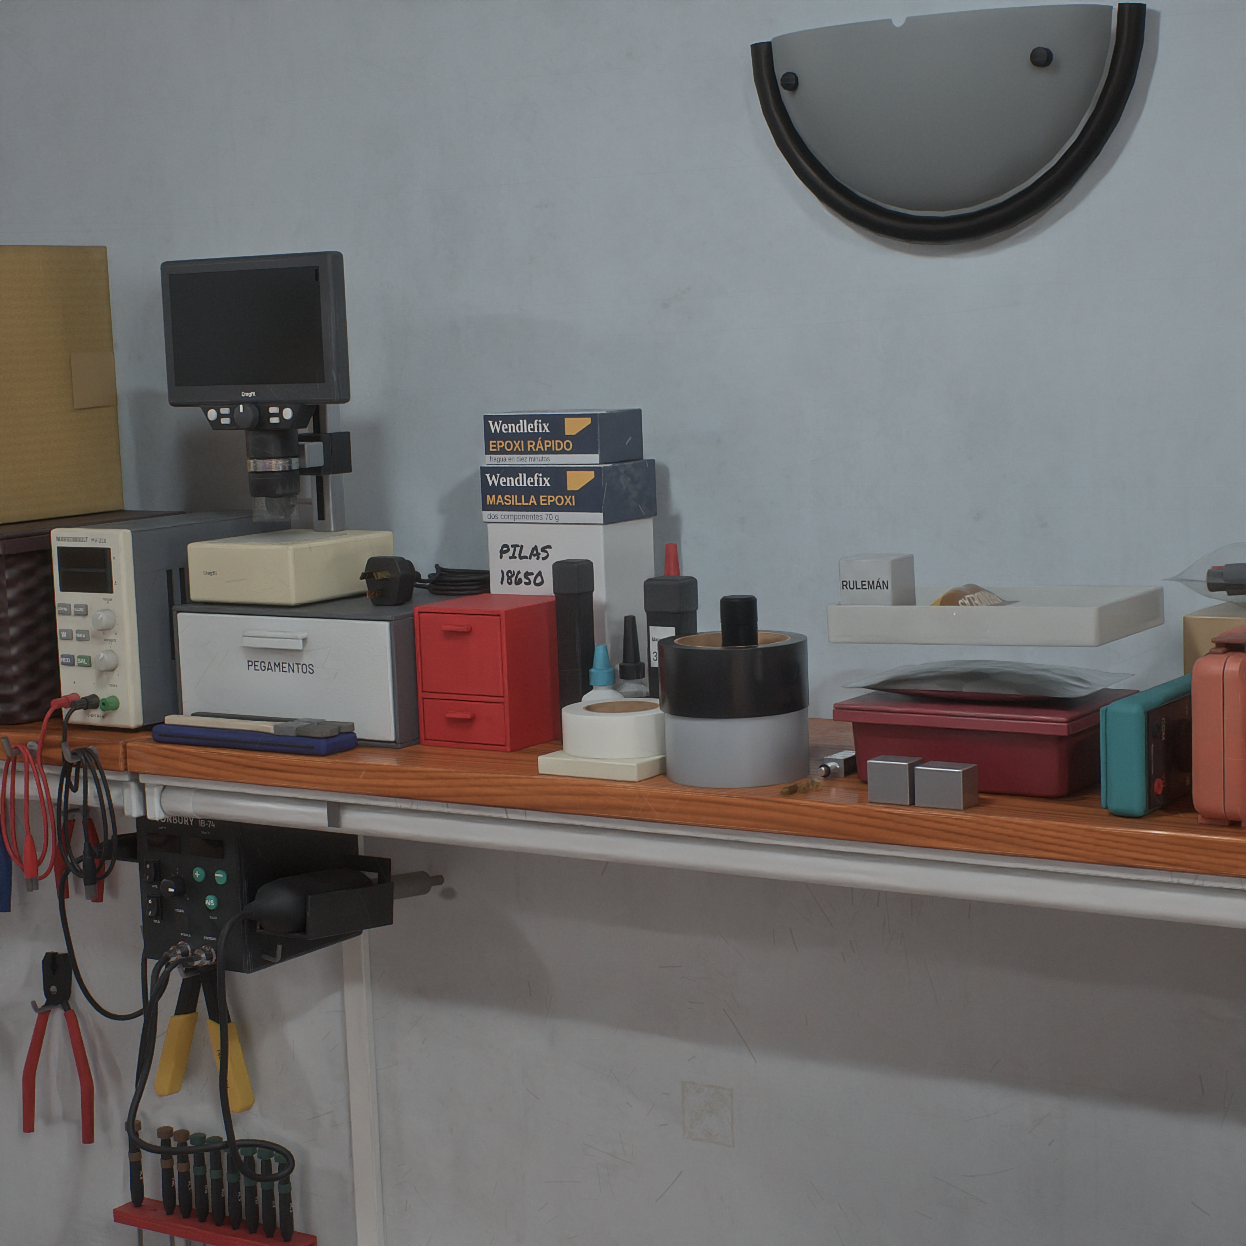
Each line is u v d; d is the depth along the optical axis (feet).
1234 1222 5.907
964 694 5.356
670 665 5.555
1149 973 5.949
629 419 6.335
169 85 7.414
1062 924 6.060
